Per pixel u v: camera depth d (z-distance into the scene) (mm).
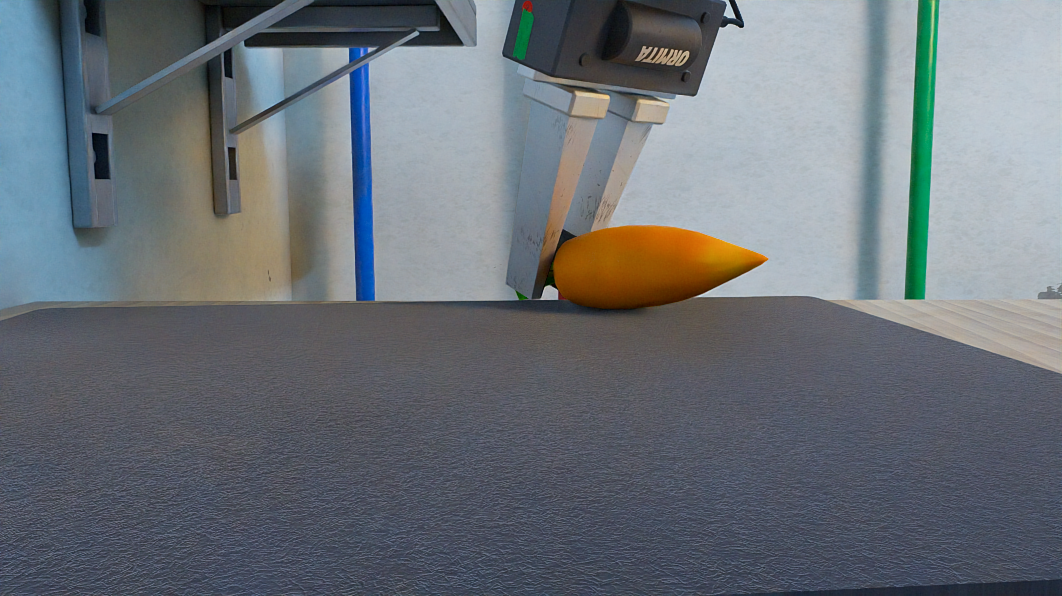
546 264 488
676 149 1107
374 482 206
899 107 1095
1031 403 276
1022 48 1083
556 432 246
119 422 259
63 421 260
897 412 266
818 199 1110
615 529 178
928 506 189
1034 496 195
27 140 569
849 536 173
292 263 1135
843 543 170
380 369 330
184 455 227
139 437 243
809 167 1106
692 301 512
